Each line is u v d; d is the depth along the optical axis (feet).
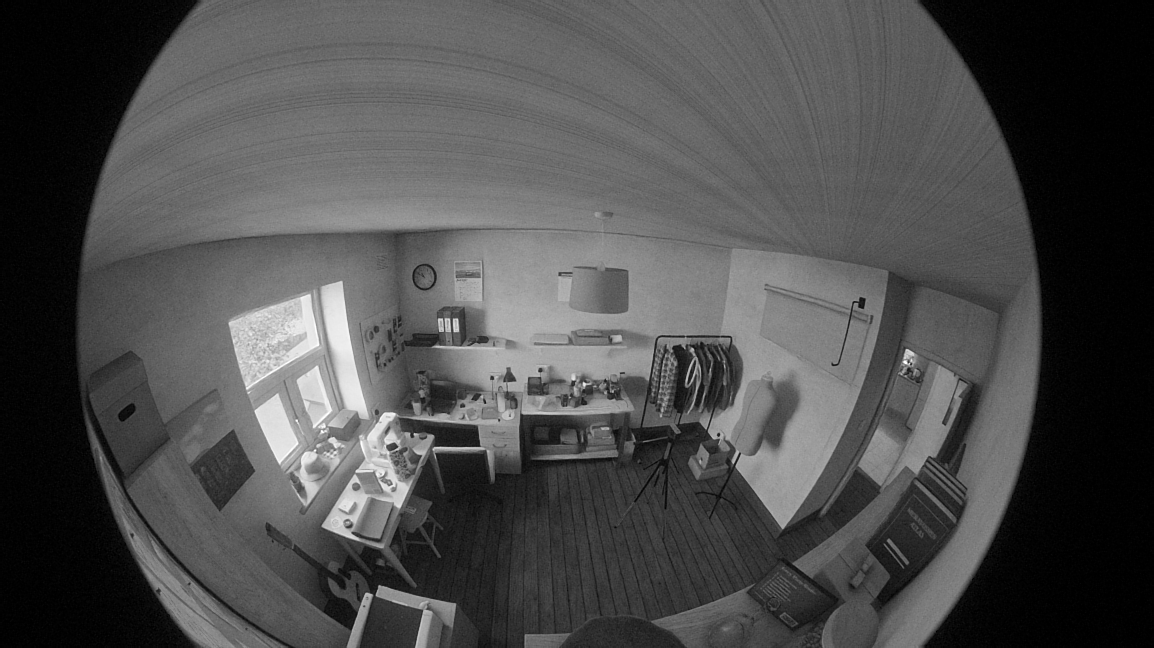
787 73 0.358
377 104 0.663
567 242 8.966
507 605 4.389
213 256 1.833
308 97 0.445
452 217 4.828
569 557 5.932
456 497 7.500
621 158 1.467
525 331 9.734
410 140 1.078
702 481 8.454
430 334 9.326
